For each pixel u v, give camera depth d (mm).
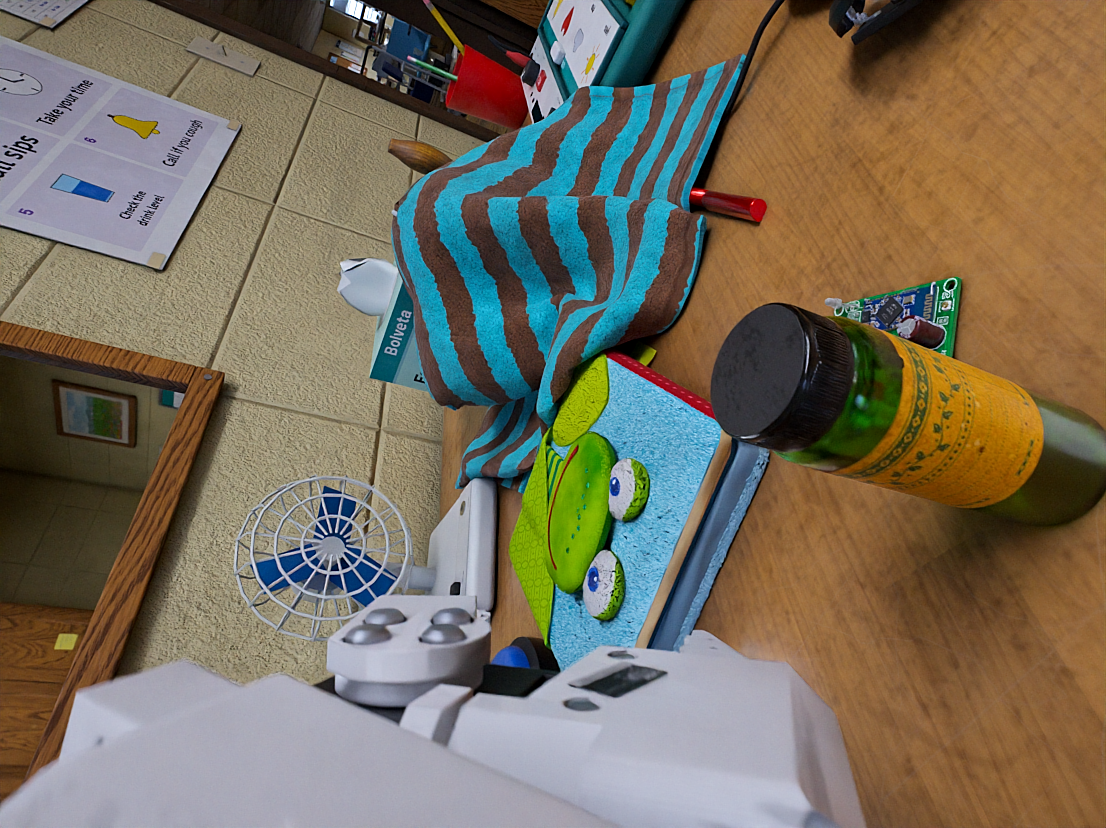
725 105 355
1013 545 173
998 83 211
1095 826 144
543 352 445
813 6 313
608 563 289
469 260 445
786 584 242
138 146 941
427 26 2234
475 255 442
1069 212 180
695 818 53
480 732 67
